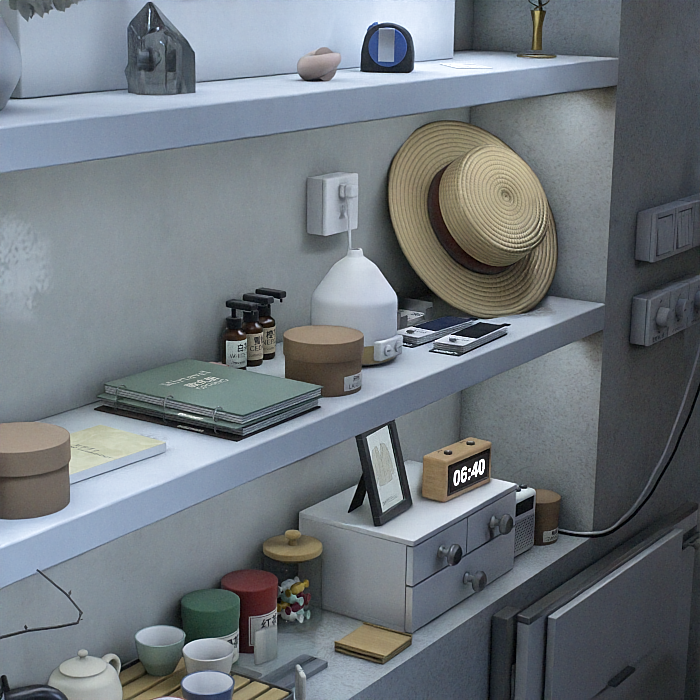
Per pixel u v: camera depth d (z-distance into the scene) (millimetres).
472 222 2461
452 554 2355
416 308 2523
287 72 2106
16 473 1599
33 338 1920
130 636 2162
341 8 2188
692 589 3227
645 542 2800
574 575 2716
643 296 2746
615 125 2580
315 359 2055
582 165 2624
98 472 1750
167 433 1907
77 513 1633
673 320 2823
